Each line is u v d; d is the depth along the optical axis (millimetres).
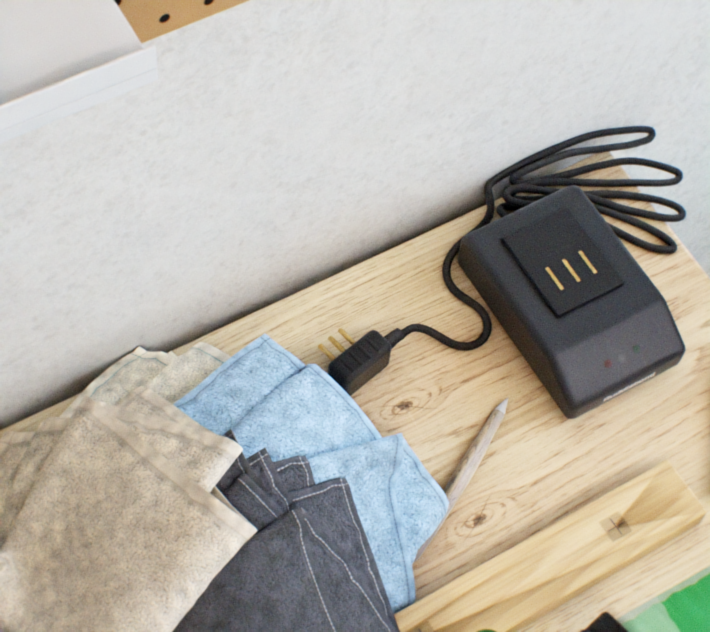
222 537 934
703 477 1093
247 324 1132
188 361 1088
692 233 1517
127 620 931
